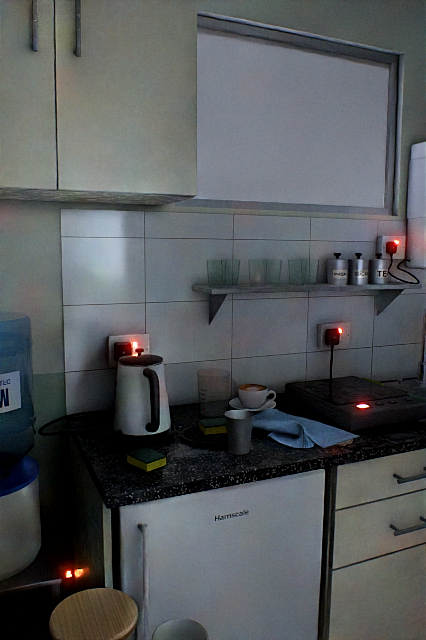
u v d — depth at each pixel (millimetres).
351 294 1960
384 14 1877
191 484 1163
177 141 1322
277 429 1443
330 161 1915
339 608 1412
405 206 2018
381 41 1885
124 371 1360
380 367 2058
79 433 1457
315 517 1354
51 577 1272
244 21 1682
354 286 1762
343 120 1916
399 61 1957
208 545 1237
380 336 2039
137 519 1157
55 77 1198
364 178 1983
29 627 1410
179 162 1331
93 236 1561
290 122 1831
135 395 1350
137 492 1114
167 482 1155
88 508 1303
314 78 1847
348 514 1382
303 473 1328
